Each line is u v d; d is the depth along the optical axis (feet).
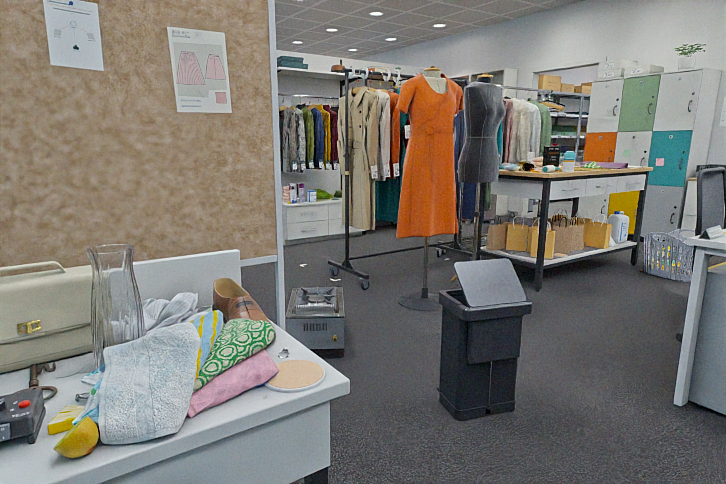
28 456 1.906
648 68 17.116
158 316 3.034
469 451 5.777
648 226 17.481
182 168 6.055
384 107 11.412
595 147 18.740
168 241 6.112
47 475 1.799
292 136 16.146
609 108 18.146
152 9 5.575
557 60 21.251
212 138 6.201
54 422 2.041
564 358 8.265
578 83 31.379
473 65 25.140
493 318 6.061
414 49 28.709
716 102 16.660
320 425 2.469
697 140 16.392
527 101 15.655
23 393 2.116
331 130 17.086
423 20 22.986
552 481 5.301
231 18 6.085
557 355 8.377
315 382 2.422
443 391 6.708
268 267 14.081
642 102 17.191
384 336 9.123
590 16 19.878
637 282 12.772
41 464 1.859
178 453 2.020
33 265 2.620
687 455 5.793
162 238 6.065
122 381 2.096
